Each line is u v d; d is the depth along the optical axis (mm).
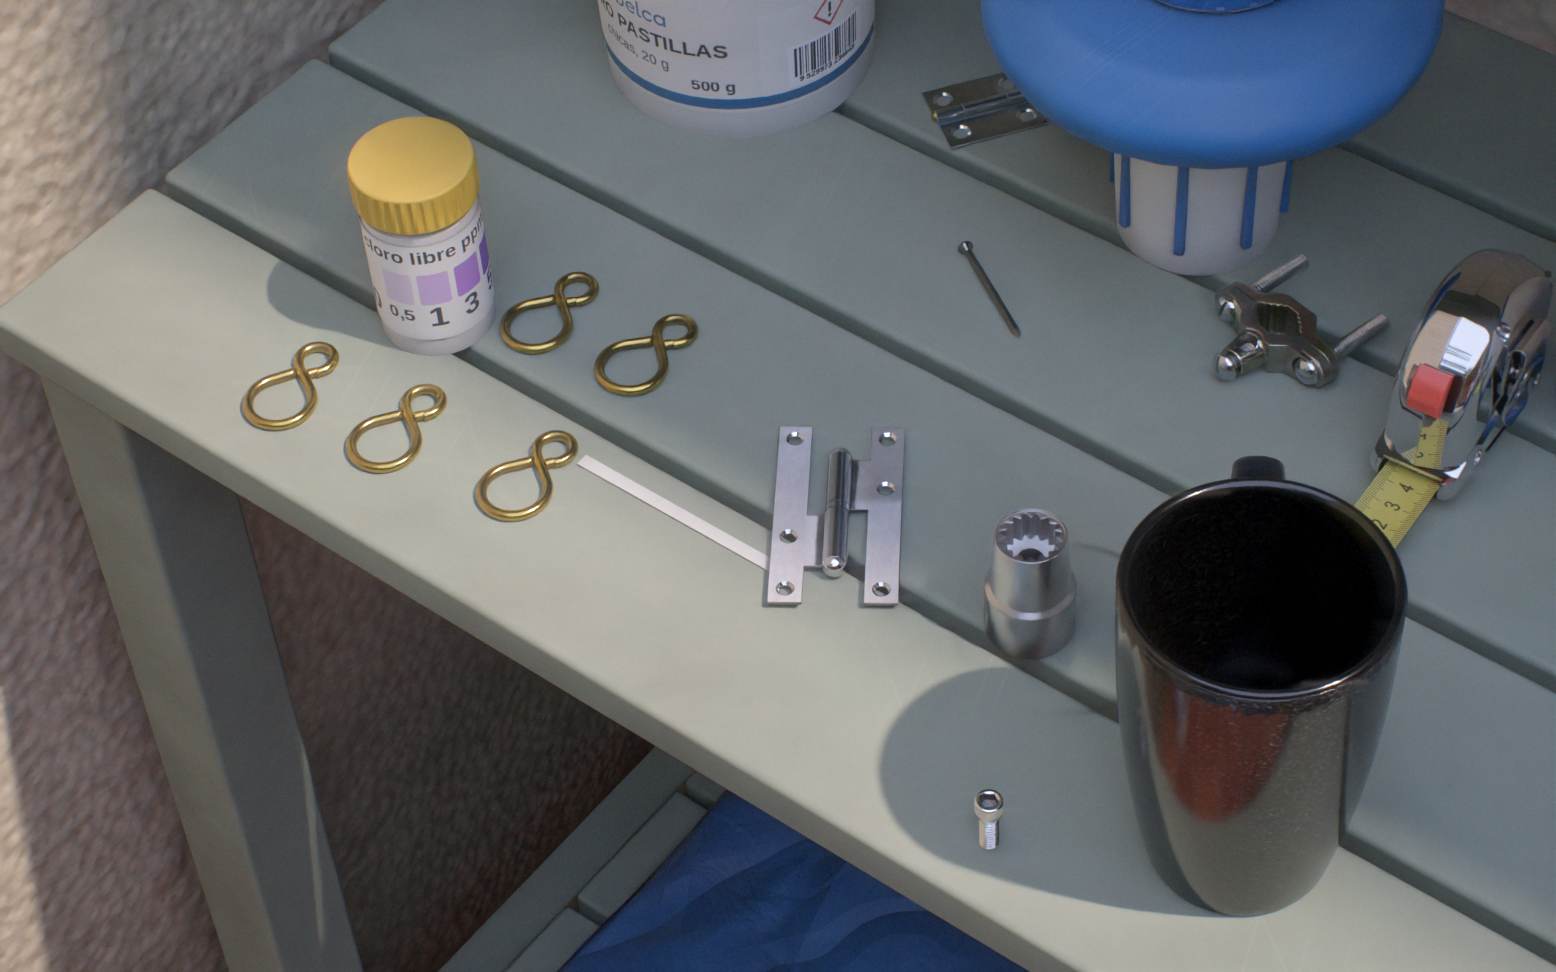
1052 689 1052
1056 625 1050
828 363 1156
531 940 1680
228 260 1208
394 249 1130
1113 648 1062
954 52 1266
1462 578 1074
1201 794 930
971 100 1245
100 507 1260
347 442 1137
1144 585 946
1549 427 1117
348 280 1200
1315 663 981
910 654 1064
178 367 1171
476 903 1778
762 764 1037
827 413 1139
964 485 1113
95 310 1194
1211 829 943
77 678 1391
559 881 1704
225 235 1217
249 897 1433
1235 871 960
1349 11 1079
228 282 1200
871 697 1053
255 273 1202
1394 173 1207
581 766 1808
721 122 1233
